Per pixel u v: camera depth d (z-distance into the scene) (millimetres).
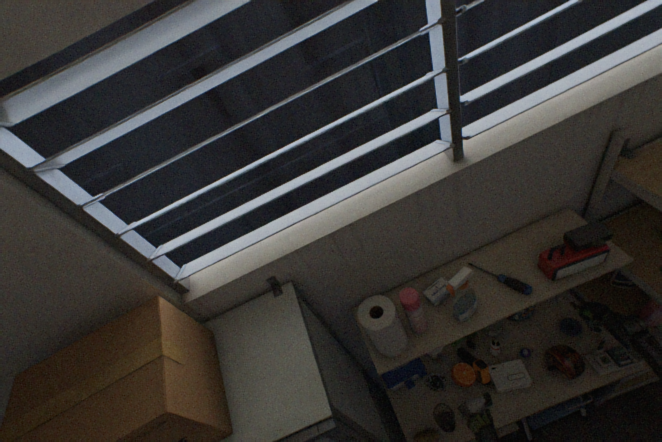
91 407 757
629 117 1043
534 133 977
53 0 511
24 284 832
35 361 1028
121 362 799
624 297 1542
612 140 1064
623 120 1045
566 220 1251
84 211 786
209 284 1055
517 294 1158
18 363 1013
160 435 740
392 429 1728
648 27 1916
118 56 625
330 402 859
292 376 909
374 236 1082
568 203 1271
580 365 1383
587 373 1452
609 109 996
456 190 1045
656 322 1404
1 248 752
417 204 1038
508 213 1206
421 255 1228
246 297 1108
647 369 1673
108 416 729
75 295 900
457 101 871
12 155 670
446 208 1090
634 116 1046
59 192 740
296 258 1048
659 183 1037
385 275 1249
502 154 996
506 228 1267
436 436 1472
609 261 1125
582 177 1184
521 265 1210
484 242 1289
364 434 1054
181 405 742
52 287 861
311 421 828
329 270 1135
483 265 1256
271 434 842
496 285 1199
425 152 995
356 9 714
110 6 531
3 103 595
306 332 970
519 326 1637
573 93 1015
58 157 677
